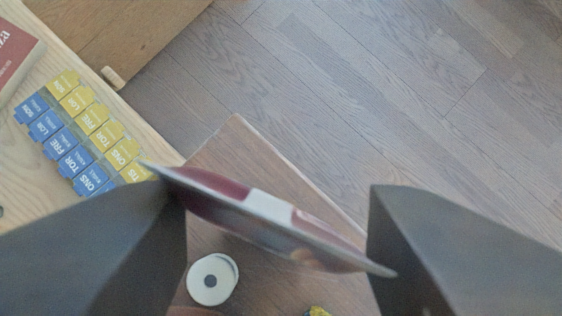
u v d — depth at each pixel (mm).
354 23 1193
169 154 494
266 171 253
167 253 97
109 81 572
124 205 94
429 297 68
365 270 96
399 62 1179
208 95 1147
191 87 1149
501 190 1130
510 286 65
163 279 94
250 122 1139
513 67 1186
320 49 1178
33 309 56
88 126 472
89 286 61
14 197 481
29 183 484
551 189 1134
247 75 1159
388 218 94
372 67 1174
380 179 1125
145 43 1047
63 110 497
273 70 1164
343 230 249
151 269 85
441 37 1194
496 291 63
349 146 1136
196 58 1163
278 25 1185
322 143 1135
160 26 1044
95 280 63
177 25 1104
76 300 58
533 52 1195
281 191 251
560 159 1148
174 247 103
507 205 1124
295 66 1168
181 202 105
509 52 1193
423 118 1155
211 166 252
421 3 1209
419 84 1170
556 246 1111
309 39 1181
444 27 1199
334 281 244
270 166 254
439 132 1150
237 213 97
